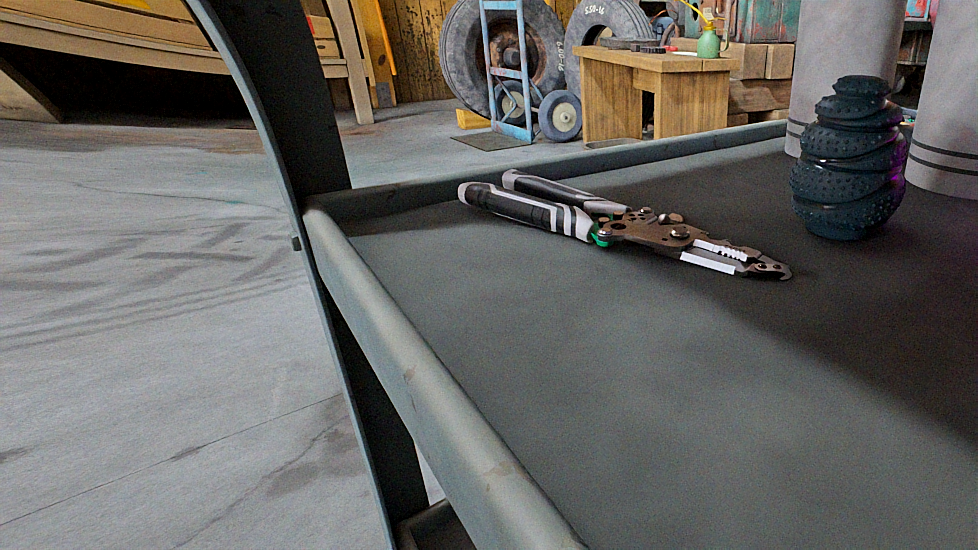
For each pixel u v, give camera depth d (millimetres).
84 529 696
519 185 346
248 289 1173
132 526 687
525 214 309
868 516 138
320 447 758
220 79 2962
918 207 370
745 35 1952
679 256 273
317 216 277
